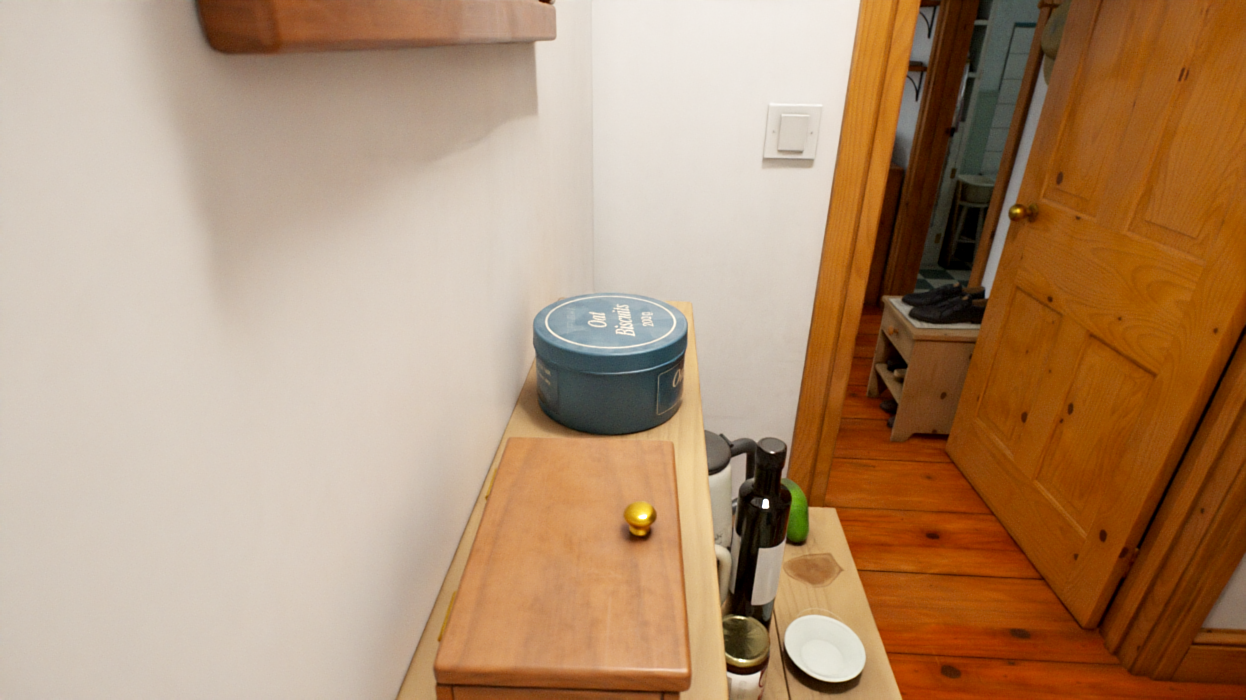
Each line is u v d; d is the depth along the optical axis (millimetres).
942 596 1785
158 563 154
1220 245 1300
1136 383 1518
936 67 3040
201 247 165
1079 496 1702
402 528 308
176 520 159
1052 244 1814
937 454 2397
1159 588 1482
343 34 191
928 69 3101
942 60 3019
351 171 243
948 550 1946
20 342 118
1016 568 1881
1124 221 1553
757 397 1289
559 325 512
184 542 162
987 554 1932
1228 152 1285
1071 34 1735
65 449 128
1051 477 1814
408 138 297
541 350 499
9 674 117
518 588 272
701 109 1053
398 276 292
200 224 164
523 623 256
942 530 2026
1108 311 1603
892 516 2083
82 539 132
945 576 1853
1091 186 1666
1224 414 1316
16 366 117
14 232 116
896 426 2436
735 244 1151
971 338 2246
